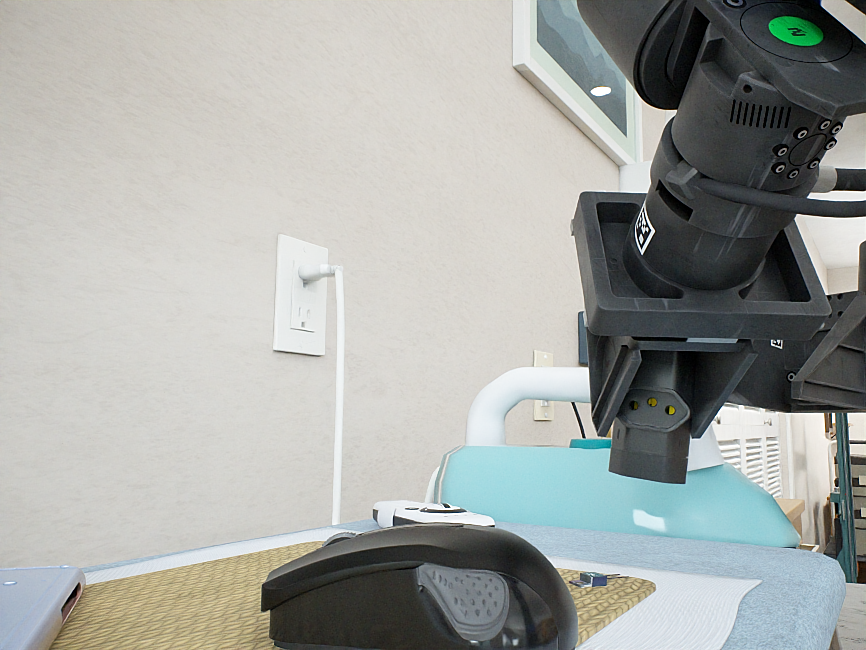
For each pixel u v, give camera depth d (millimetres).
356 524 545
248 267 672
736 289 311
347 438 777
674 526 537
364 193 829
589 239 325
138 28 587
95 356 538
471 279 1030
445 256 973
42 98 515
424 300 923
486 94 1105
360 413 799
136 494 559
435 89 978
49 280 512
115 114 564
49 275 512
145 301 577
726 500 534
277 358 696
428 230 941
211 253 636
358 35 838
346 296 791
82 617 267
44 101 517
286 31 735
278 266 700
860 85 227
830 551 4735
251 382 666
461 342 996
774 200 259
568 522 564
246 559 382
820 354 432
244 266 668
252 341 670
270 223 699
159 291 588
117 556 543
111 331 550
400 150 897
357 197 818
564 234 1340
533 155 1242
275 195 708
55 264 516
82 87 542
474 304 1033
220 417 633
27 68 508
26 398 493
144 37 591
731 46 246
